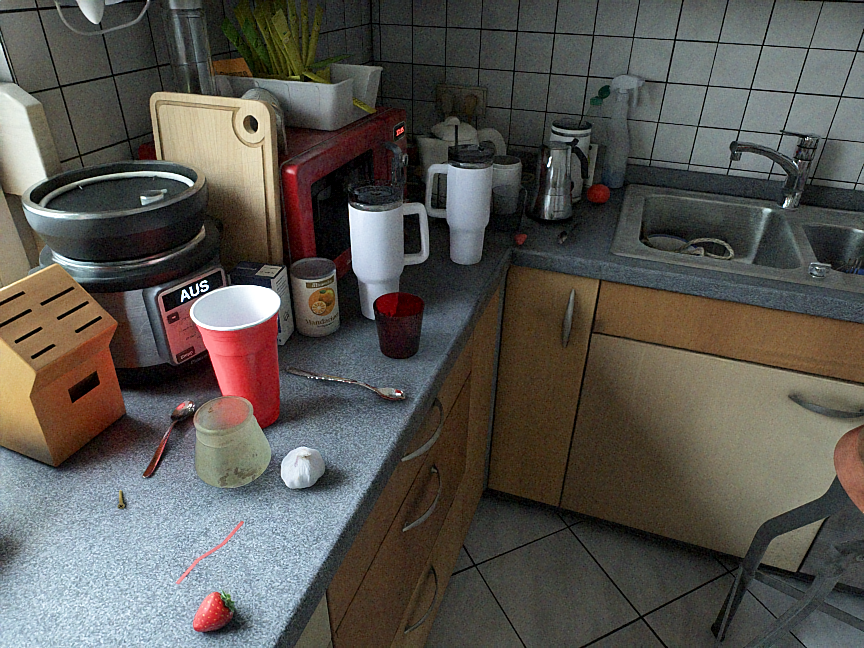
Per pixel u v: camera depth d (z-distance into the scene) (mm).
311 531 649
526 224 1406
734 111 1534
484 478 1666
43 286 672
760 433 1324
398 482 874
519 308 1378
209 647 537
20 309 643
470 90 1726
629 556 1634
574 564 1610
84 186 857
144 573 601
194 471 721
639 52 1542
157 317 779
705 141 1592
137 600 575
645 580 1571
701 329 1252
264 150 893
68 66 872
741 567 1317
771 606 1510
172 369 847
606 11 1521
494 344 1412
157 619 559
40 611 563
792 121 1501
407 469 907
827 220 1451
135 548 626
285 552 625
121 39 949
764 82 1480
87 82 907
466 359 1152
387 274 970
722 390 1304
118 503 677
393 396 846
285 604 575
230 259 991
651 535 1674
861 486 820
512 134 1759
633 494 1534
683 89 1549
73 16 864
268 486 703
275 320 721
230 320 769
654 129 1620
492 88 1713
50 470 718
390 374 895
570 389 1441
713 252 1523
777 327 1195
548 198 1389
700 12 1454
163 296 768
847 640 1434
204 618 535
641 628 1457
